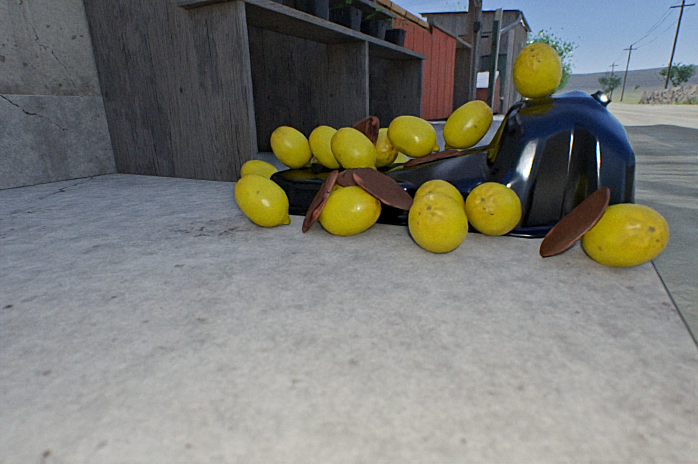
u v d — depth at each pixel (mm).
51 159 1065
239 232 591
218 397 250
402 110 2098
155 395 253
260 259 481
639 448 207
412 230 461
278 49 1597
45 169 1056
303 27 1172
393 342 304
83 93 1128
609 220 405
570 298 366
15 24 976
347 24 1407
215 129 996
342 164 695
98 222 665
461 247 505
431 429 221
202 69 964
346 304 365
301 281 416
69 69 1090
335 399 245
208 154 1029
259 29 1612
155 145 1111
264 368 277
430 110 3846
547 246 469
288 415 234
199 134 1025
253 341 309
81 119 1119
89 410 242
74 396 254
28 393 258
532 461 200
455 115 673
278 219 593
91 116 1142
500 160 569
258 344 305
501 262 454
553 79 592
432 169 632
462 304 360
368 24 1597
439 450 207
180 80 1006
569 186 549
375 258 475
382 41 1539
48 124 1050
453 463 200
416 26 3311
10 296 398
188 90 1002
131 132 1143
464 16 9534
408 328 322
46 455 211
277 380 264
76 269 464
